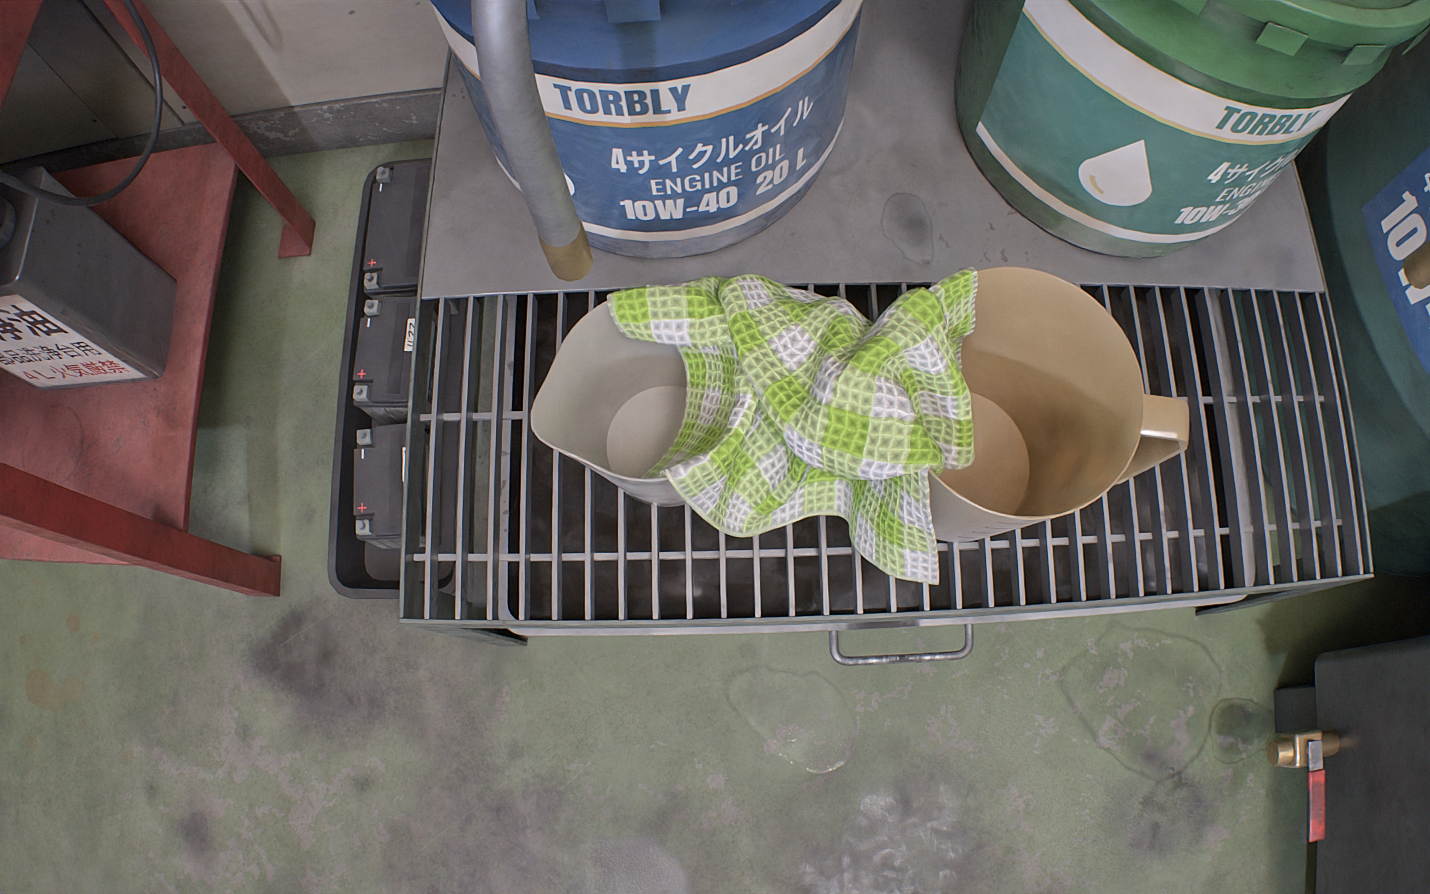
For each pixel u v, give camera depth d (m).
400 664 0.975
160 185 0.890
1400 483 0.805
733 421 0.572
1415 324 0.686
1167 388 0.739
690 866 0.922
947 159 0.783
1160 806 0.927
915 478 0.534
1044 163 0.678
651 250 0.739
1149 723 0.951
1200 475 0.728
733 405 0.596
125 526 0.695
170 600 0.990
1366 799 0.720
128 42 0.863
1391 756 0.690
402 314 0.958
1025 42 0.602
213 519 1.015
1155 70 0.523
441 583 0.972
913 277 0.755
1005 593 0.884
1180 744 0.944
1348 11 0.413
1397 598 0.976
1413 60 0.641
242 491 1.023
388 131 1.105
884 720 0.958
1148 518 0.899
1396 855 0.656
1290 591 0.777
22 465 0.814
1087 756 0.944
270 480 1.026
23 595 0.989
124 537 0.692
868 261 0.759
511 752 0.952
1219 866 0.906
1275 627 0.973
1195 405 0.735
